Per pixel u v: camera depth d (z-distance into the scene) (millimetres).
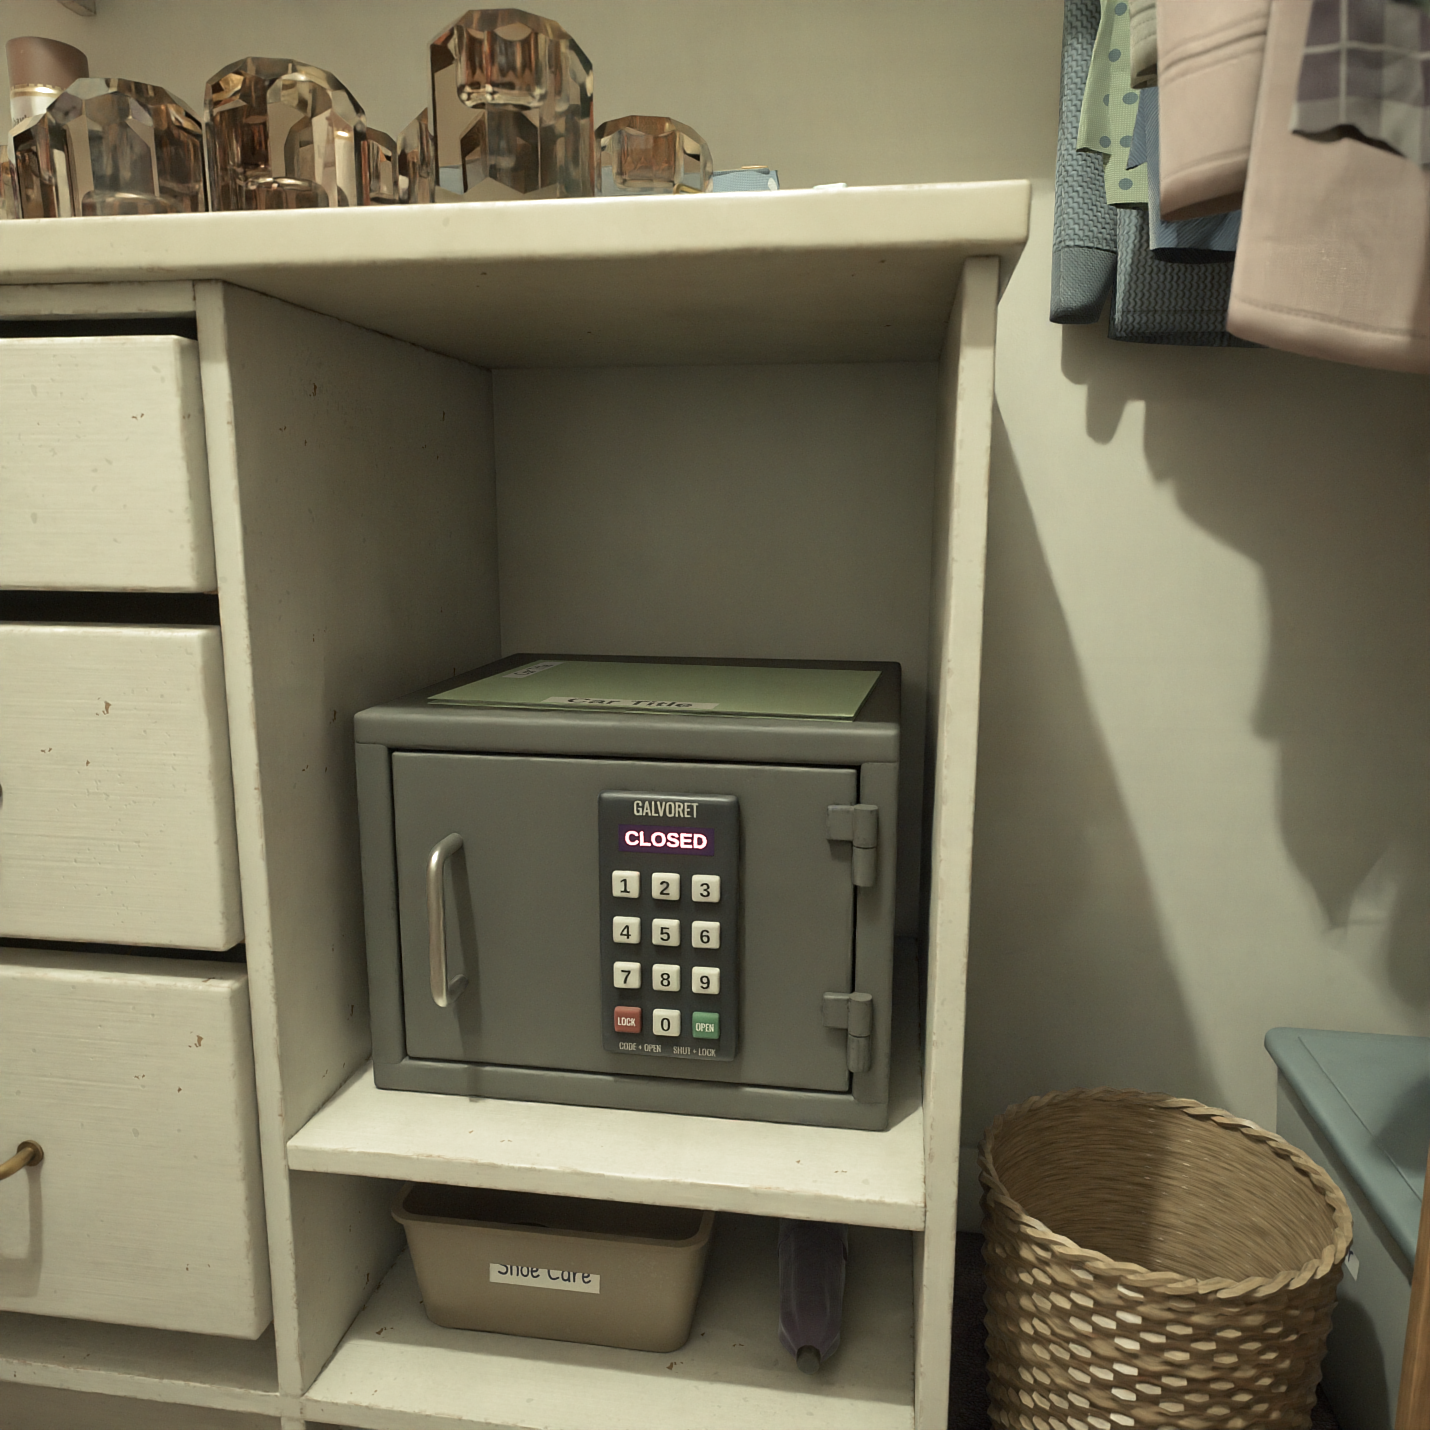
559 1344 826
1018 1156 878
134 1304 764
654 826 728
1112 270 918
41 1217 763
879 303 717
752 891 739
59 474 664
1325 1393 925
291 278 644
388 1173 734
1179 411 983
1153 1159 896
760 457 1046
